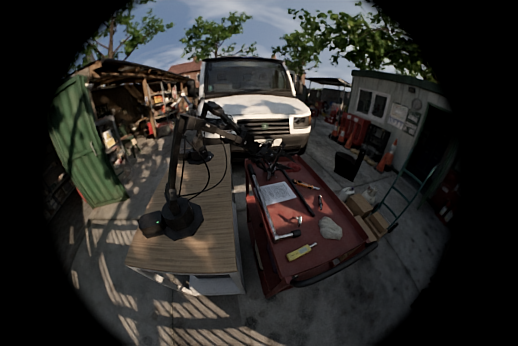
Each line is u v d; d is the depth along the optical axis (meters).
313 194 0.725
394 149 2.209
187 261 0.391
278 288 0.427
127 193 1.718
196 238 0.471
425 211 1.282
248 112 1.738
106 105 3.177
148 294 0.764
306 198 0.701
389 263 0.877
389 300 0.555
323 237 0.503
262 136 1.872
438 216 1.046
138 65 2.060
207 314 0.734
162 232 0.466
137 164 2.751
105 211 1.483
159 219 0.468
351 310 0.639
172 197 0.422
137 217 1.502
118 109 3.982
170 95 5.282
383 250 1.033
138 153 3.309
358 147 3.560
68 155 0.887
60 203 1.229
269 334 0.608
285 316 0.727
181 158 0.984
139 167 2.626
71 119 0.727
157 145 3.703
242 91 2.185
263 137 1.878
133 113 5.227
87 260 0.765
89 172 1.200
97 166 1.242
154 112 3.882
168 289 0.859
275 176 0.868
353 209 1.287
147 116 6.725
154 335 0.463
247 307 0.810
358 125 3.215
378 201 1.700
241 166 2.577
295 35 7.406
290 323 0.671
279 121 1.884
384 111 2.415
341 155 2.188
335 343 0.433
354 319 0.558
